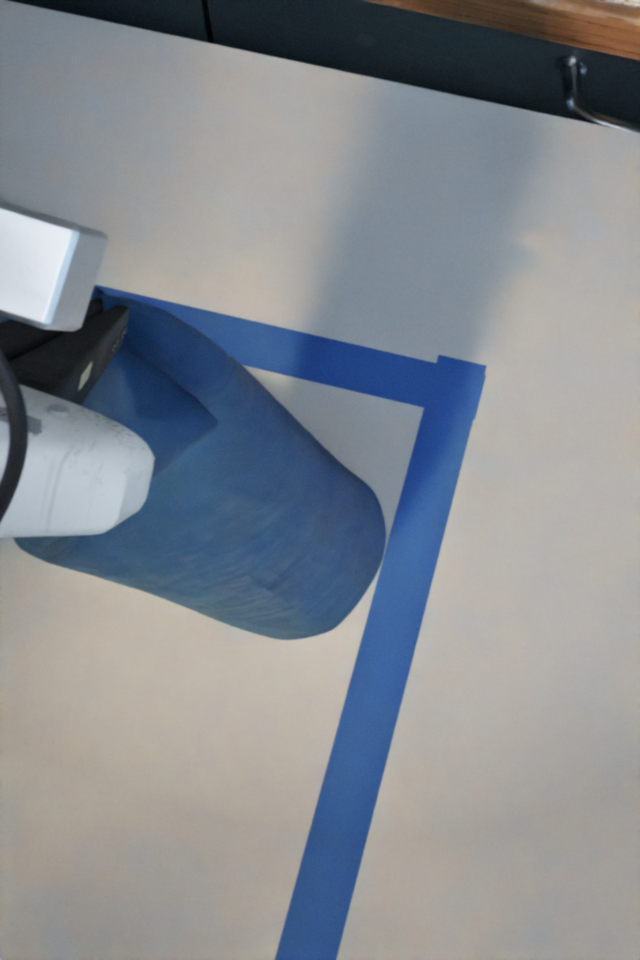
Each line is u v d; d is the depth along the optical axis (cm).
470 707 85.7
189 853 82.3
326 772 84.1
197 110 105.0
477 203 101.2
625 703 85.7
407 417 94.0
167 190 102.0
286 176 102.4
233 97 105.5
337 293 98.2
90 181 102.4
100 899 81.3
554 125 104.0
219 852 82.3
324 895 81.2
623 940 80.0
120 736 85.3
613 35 105.3
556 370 95.4
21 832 82.9
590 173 102.1
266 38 120.5
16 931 80.6
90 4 123.5
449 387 94.9
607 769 84.0
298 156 103.1
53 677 86.9
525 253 99.3
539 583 89.0
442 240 99.9
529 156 102.8
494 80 117.1
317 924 80.5
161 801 83.6
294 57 121.5
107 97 105.6
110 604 88.8
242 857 82.2
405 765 84.3
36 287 40.8
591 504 91.2
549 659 86.9
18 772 84.4
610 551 89.8
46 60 107.2
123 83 106.1
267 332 96.9
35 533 45.6
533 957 79.6
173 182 102.3
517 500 91.4
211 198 101.7
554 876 81.5
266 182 102.2
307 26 118.0
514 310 97.4
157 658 87.3
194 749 84.9
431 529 90.6
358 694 86.1
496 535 90.4
